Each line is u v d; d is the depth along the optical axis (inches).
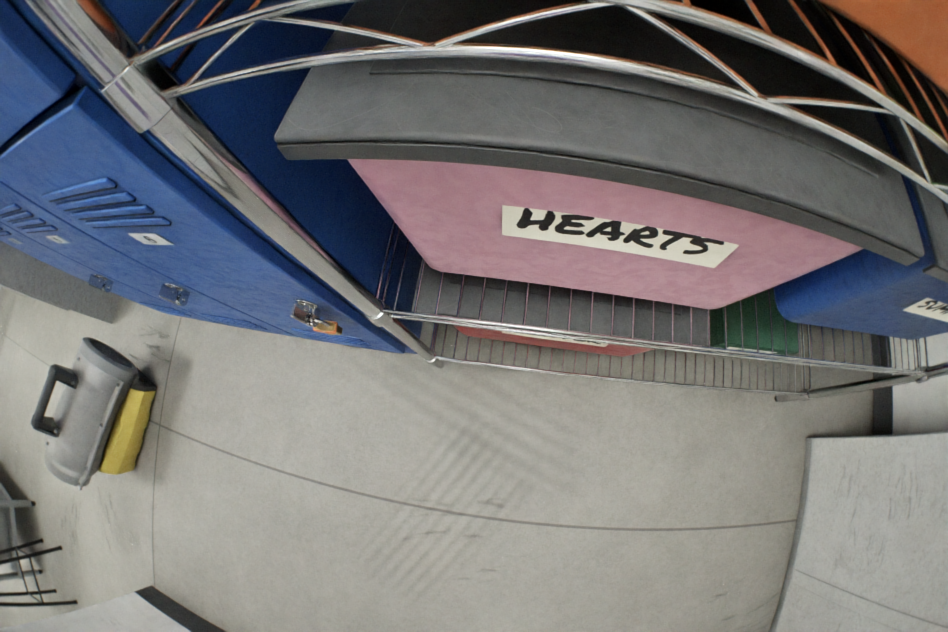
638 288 16.42
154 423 40.18
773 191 6.62
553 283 17.92
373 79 8.02
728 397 36.84
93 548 34.78
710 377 37.62
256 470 38.04
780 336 27.80
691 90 7.29
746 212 8.39
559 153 7.34
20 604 17.60
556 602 32.51
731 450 35.24
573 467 36.39
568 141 7.11
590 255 13.70
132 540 35.50
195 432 39.59
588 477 35.99
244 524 36.30
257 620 32.73
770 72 7.51
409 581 34.07
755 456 34.71
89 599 31.72
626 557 33.29
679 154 6.91
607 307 22.22
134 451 37.27
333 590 33.96
